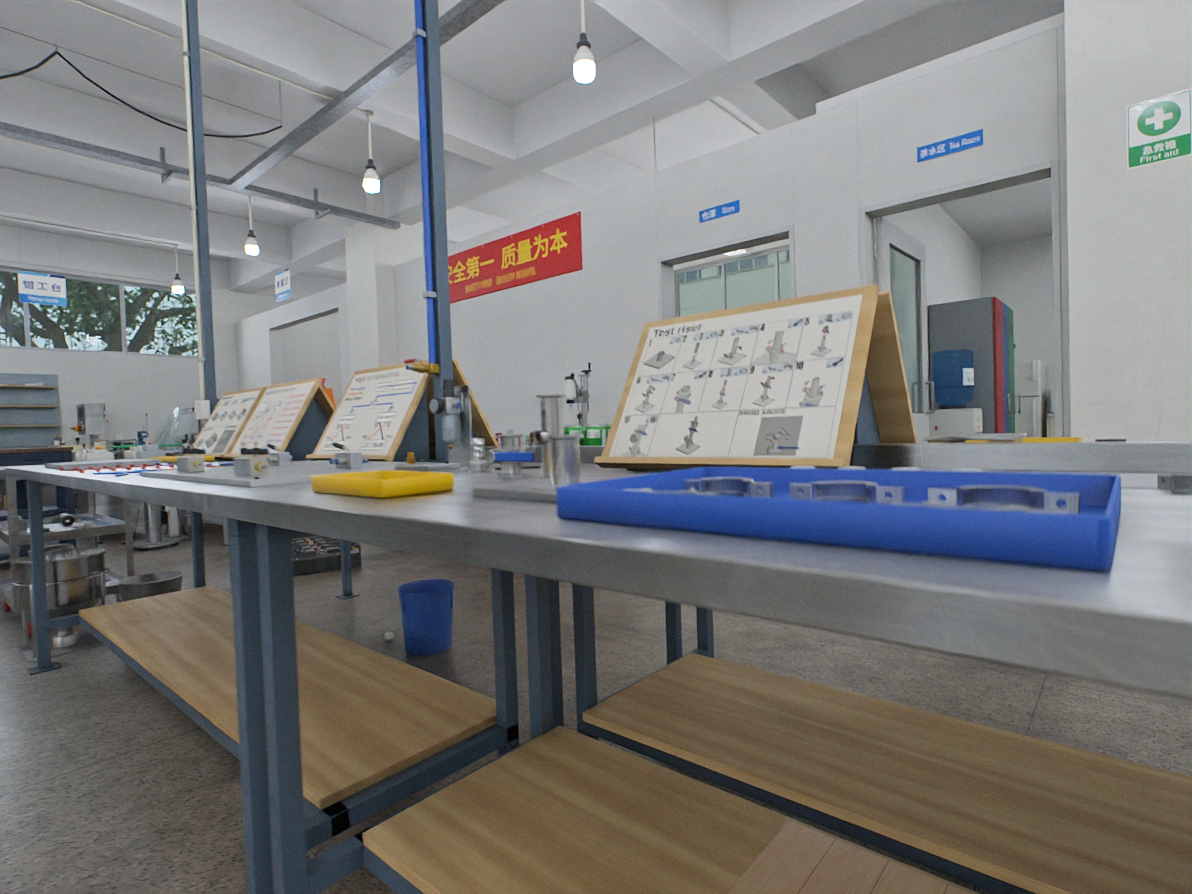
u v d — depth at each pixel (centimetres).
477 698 167.0
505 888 97.5
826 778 124.3
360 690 174.9
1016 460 90.4
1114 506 36.9
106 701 227.3
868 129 344.8
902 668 232.5
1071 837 104.7
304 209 617.9
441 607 264.4
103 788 170.0
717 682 172.0
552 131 490.5
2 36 407.7
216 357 930.5
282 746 102.0
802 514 42.4
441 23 329.2
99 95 480.7
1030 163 297.8
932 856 106.8
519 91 495.4
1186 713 191.1
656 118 458.1
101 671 257.3
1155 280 255.1
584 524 54.5
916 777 123.6
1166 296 253.1
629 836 108.8
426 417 182.7
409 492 84.1
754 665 240.2
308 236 766.5
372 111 434.0
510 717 155.3
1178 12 247.5
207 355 292.3
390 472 100.8
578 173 580.7
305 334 1030.6
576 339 493.6
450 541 57.9
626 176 635.7
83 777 176.0
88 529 323.2
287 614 102.8
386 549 507.0
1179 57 247.8
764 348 107.3
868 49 454.9
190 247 727.1
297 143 454.8
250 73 384.5
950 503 53.0
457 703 164.4
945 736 139.0
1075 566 32.8
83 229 652.1
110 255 831.6
